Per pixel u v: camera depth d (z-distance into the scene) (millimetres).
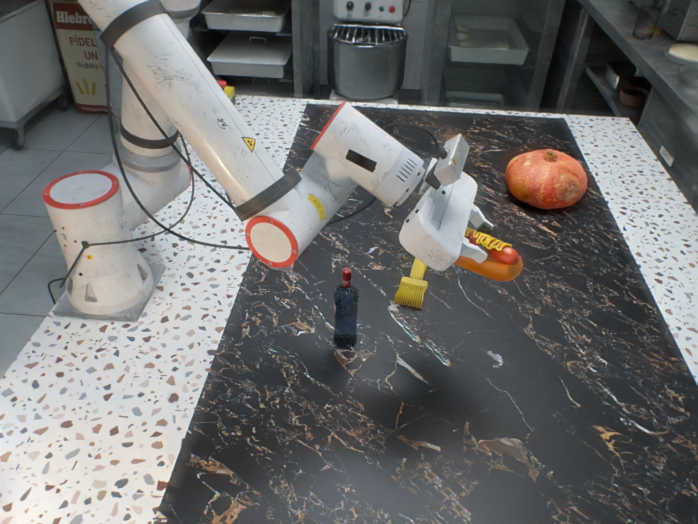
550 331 1002
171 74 679
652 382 916
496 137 1601
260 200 728
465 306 1048
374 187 771
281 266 767
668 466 798
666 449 819
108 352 942
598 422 853
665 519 737
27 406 854
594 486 771
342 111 747
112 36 667
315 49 3390
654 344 983
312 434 825
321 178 791
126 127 940
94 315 996
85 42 3102
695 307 1063
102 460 787
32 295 2115
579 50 2501
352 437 823
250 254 1158
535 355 956
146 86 698
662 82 1628
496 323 1014
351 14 2740
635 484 775
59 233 921
